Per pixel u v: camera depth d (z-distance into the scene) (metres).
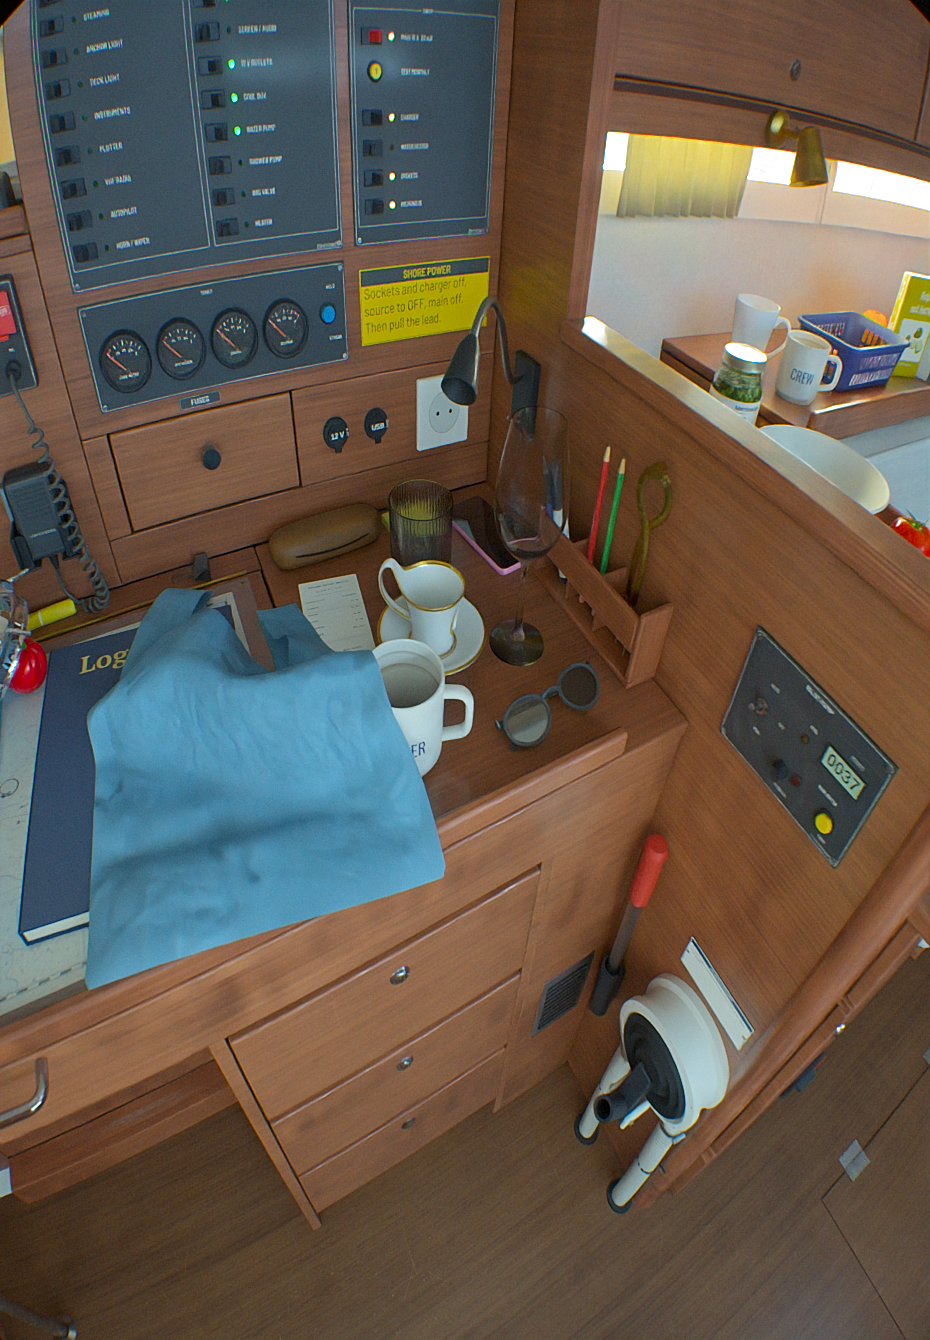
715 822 0.680
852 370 1.111
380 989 0.646
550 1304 0.976
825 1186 1.090
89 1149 1.008
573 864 0.733
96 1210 1.003
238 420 0.743
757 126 0.785
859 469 0.869
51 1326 0.816
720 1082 0.751
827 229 1.303
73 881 0.492
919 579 0.417
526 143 0.696
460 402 0.603
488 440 0.953
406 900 0.578
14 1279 0.899
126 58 0.499
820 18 0.730
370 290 0.741
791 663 0.536
